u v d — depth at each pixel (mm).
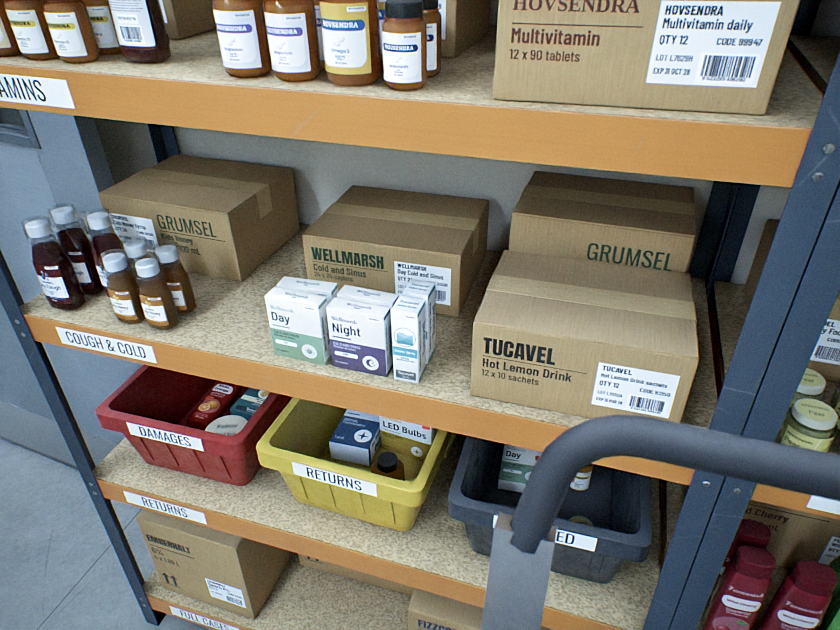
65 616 1691
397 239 1075
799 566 931
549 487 392
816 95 673
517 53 644
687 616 991
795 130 586
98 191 1330
